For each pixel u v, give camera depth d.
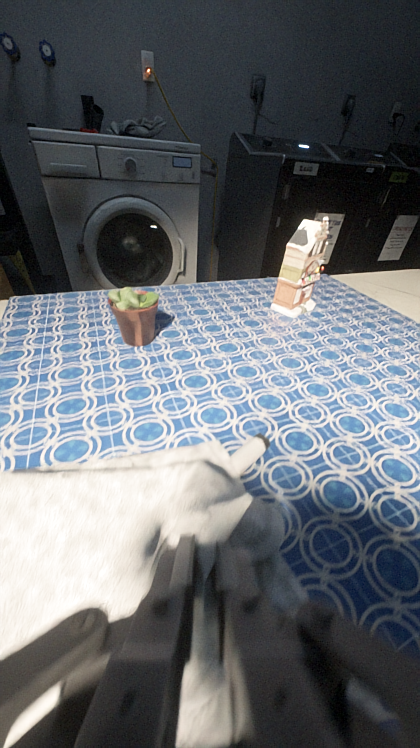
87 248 1.233
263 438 0.241
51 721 0.060
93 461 0.219
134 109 1.574
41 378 0.306
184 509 0.126
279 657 0.050
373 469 0.244
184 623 0.074
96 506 0.175
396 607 0.168
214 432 0.264
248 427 0.272
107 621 0.065
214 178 1.949
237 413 0.286
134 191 1.198
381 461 0.252
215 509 0.120
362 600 0.170
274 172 1.389
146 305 0.339
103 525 0.168
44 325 0.393
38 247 1.832
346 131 2.066
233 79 1.645
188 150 1.170
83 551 0.160
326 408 0.301
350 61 1.796
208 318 0.446
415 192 1.639
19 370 0.314
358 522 0.207
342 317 0.486
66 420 0.262
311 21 1.604
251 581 0.088
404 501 0.223
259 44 1.587
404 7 1.715
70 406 0.277
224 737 0.111
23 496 0.175
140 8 1.349
